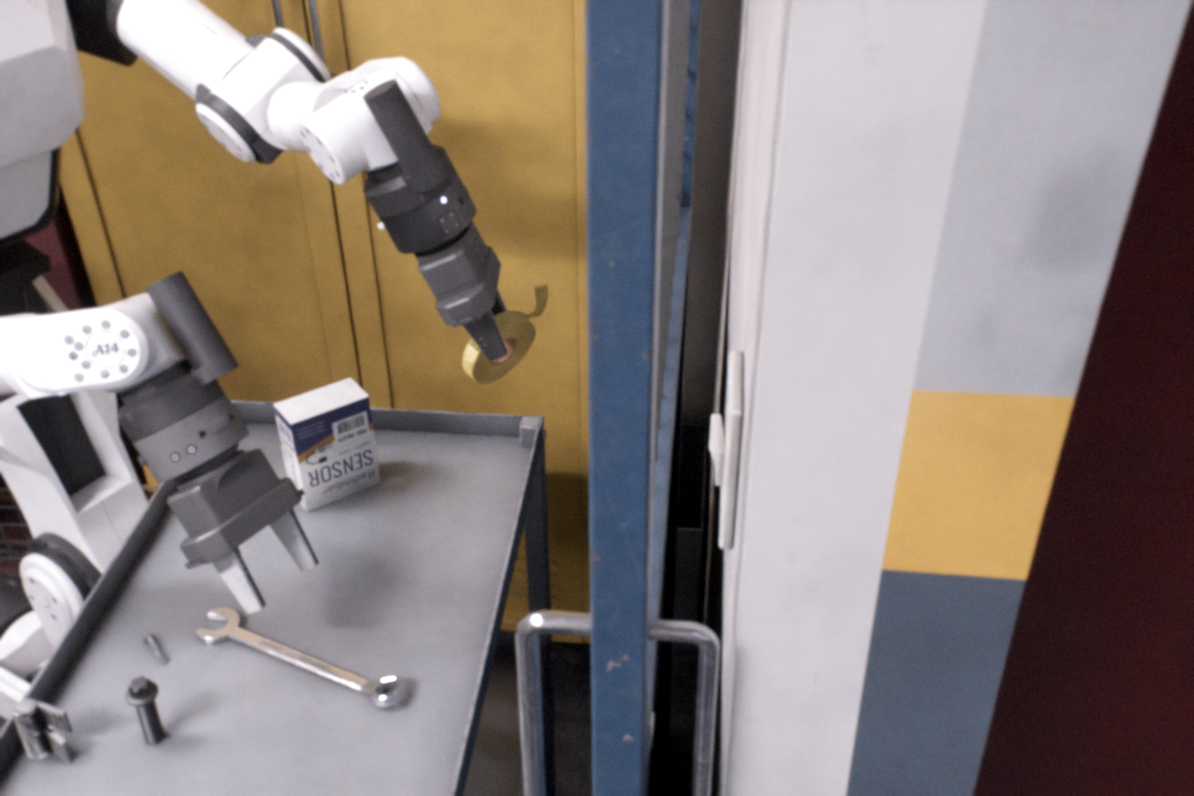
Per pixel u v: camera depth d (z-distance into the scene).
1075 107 0.533
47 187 1.420
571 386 1.956
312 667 1.172
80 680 1.176
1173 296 0.811
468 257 1.198
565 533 2.137
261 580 1.280
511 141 1.727
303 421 1.305
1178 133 0.751
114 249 1.904
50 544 1.610
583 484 2.061
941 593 0.697
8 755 1.101
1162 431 0.870
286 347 1.973
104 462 1.655
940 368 0.613
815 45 0.529
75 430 1.626
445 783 1.069
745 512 0.704
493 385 1.971
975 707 0.745
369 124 1.127
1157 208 0.779
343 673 1.165
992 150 0.547
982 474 0.647
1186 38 0.721
